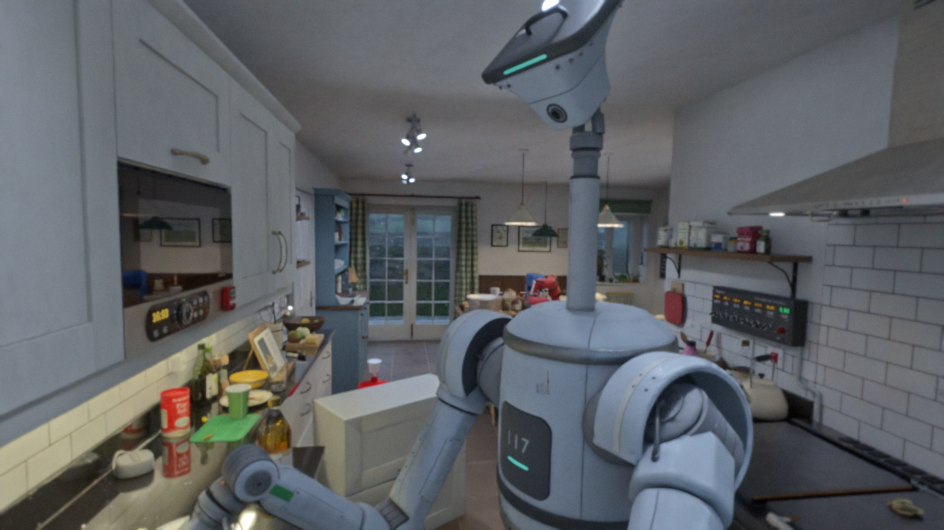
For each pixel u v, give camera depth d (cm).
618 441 61.5
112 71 87.3
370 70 226.4
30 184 69.3
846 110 176.8
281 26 179.3
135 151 95.0
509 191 729.1
